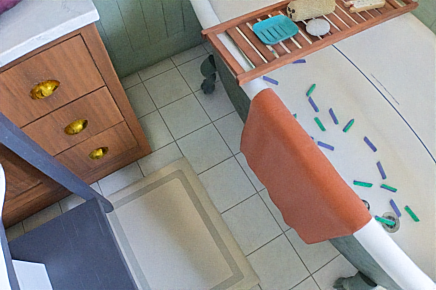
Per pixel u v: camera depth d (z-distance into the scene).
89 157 1.044
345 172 1.087
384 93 1.105
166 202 1.189
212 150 1.307
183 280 1.058
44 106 0.738
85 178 1.165
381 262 0.564
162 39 1.419
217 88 1.455
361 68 1.155
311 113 1.201
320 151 0.650
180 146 1.313
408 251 0.952
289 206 0.855
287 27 0.798
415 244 0.963
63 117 0.815
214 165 1.276
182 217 1.163
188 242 1.121
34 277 0.770
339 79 1.267
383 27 0.974
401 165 1.099
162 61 1.530
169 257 1.094
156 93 1.439
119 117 0.965
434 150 0.981
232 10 1.289
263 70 0.720
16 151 0.585
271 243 1.134
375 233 0.570
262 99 0.707
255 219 1.175
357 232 0.588
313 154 0.640
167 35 1.416
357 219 0.580
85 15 0.565
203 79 1.479
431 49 0.848
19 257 0.871
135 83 1.466
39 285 0.772
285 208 0.896
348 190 0.606
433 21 0.920
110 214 1.162
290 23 0.790
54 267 0.864
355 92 1.228
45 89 0.672
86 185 0.929
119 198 1.193
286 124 0.675
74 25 0.569
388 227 0.993
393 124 1.123
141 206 1.180
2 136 0.527
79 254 0.886
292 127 0.670
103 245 0.902
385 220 0.989
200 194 1.206
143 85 1.460
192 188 1.217
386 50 1.009
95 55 0.702
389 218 1.007
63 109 0.789
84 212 0.947
